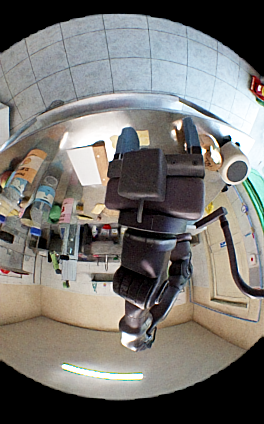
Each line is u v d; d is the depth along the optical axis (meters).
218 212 0.274
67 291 2.302
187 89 0.501
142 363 0.559
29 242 2.400
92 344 1.112
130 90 0.594
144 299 0.081
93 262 2.691
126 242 0.101
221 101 0.471
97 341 1.242
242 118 0.501
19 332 0.701
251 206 0.778
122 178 0.083
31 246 2.448
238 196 0.972
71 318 1.892
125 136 0.124
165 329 1.531
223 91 0.369
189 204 0.075
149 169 0.073
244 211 0.856
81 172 0.351
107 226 2.629
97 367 0.476
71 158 0.300
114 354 0.841
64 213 0.388
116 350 0.963
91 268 2.614
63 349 0.764
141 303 0.082
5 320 0.729
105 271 2.558
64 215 0.383
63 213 0.389
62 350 0.727
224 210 0.261
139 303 0.083
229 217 1.296
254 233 0.684
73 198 0.424
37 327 1.184
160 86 0.535
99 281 2.327
